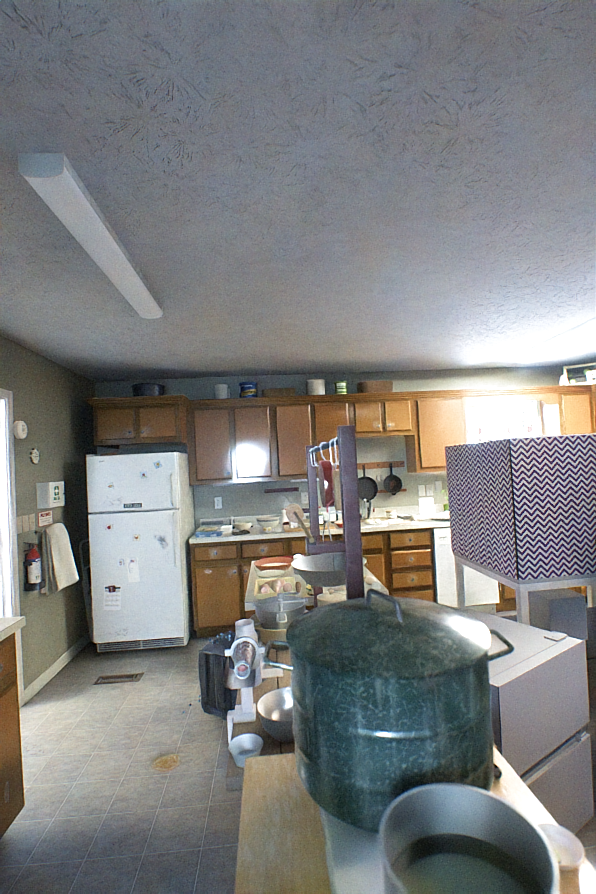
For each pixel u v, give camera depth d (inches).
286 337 127.19
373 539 153.15
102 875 60.90
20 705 108.88
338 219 66.97
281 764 35.62
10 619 70.24
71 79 40.11
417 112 46.60
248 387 167.26
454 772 24.44
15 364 116.42
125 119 45.35
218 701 99.56
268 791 32.61
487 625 76.48
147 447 172.37
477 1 34.90
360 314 110.80
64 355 132.36
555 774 61.06
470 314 114.93
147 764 85.34
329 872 23.51
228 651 45.67
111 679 122.37
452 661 25.12
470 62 40.66
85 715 104.24
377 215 66.39
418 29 37.20
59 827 69.97
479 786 25.47
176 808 73.44
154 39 36.84
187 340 124.73
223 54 38.69
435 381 183.34
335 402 167.21
